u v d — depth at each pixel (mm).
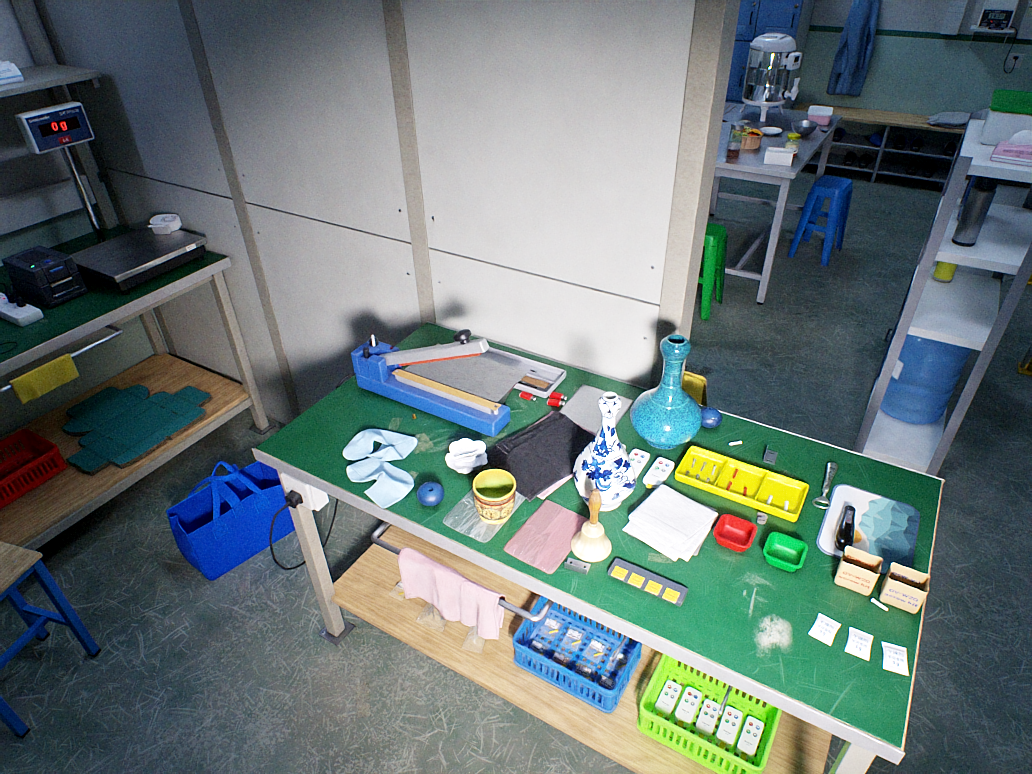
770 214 4807
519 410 1761
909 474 1544
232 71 2030
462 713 1921
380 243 2089
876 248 4327
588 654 1862
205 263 2460
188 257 2421
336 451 1644
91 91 2443
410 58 1691
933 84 5018
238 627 2161
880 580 1310
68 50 2387
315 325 2488
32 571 1833
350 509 2568
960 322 2383
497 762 1811
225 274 2616
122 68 2286
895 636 1212
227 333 2675
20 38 2338
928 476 1538
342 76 1828
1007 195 2563
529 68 1544
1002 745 1823
